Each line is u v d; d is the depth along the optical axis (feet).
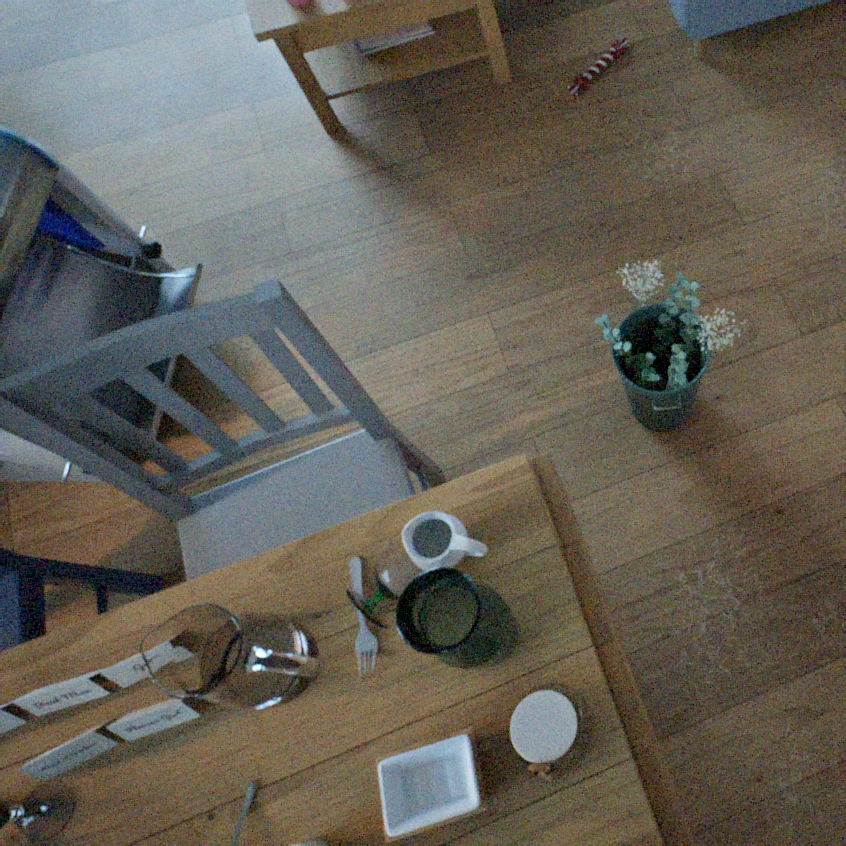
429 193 7.583
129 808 3.334
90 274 6.531
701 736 5.734
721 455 6.598
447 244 7.358
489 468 3.971
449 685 3.560
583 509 6.384
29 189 5.436
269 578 3.728
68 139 7.729
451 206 7.529
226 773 3.396
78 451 3.956
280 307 3.769
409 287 7.164
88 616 5.956
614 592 6.128
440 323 7.025
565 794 3.398
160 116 7.871
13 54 8.144
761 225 7.533
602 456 6.568
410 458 5.560
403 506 3.882
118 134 7.769
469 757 3.303
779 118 8.064
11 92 7.945
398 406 6.699
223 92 8.014
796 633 6.040
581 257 7.338
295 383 4.371
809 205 7.640
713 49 8.420
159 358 3.820
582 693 3.561
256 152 7.724
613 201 7.600
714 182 7.721
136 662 3.454
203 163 7.656
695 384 5.841
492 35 7.578
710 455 6.596
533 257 7.325
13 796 3.340
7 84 7.984
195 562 4.688
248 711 3.496
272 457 6.491
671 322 6.008
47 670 3.541
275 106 7.959
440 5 7.120
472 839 3.321
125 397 6.334
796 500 6.460
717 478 6.517
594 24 8.521
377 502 4.861
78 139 7.732
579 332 7.025
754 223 7.540
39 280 6.286
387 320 7.024
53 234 6.314
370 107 7.985
